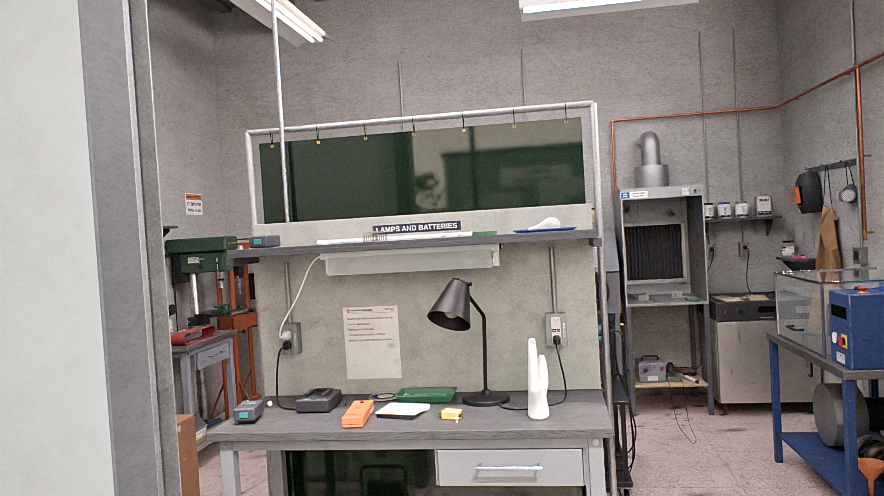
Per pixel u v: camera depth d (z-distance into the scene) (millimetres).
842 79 4405
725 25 5606
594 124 2540
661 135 5719
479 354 2581
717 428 4837
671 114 5651
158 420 1372
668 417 5169
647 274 5705
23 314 1256
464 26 5942
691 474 4015
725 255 5676
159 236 1424
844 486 3275
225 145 6332
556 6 4861
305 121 6202
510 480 2127
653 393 5811
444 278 2591
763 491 3712
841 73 4275
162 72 5441
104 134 1254
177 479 1439
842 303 3124
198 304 5377
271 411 2480
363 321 2647
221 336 4883
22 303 1255
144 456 1321
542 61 5849
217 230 6200
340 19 6114
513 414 2252
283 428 2250
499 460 2130
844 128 4416
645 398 5746
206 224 6007
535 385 2142
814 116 4892
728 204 5527
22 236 1250
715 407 5359
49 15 1224
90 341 1236
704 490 3773
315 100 6179
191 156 5816
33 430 1262
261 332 2716
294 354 2649
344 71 6127
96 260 1228
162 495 1372
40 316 1250
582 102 2546
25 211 1247
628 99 5750
